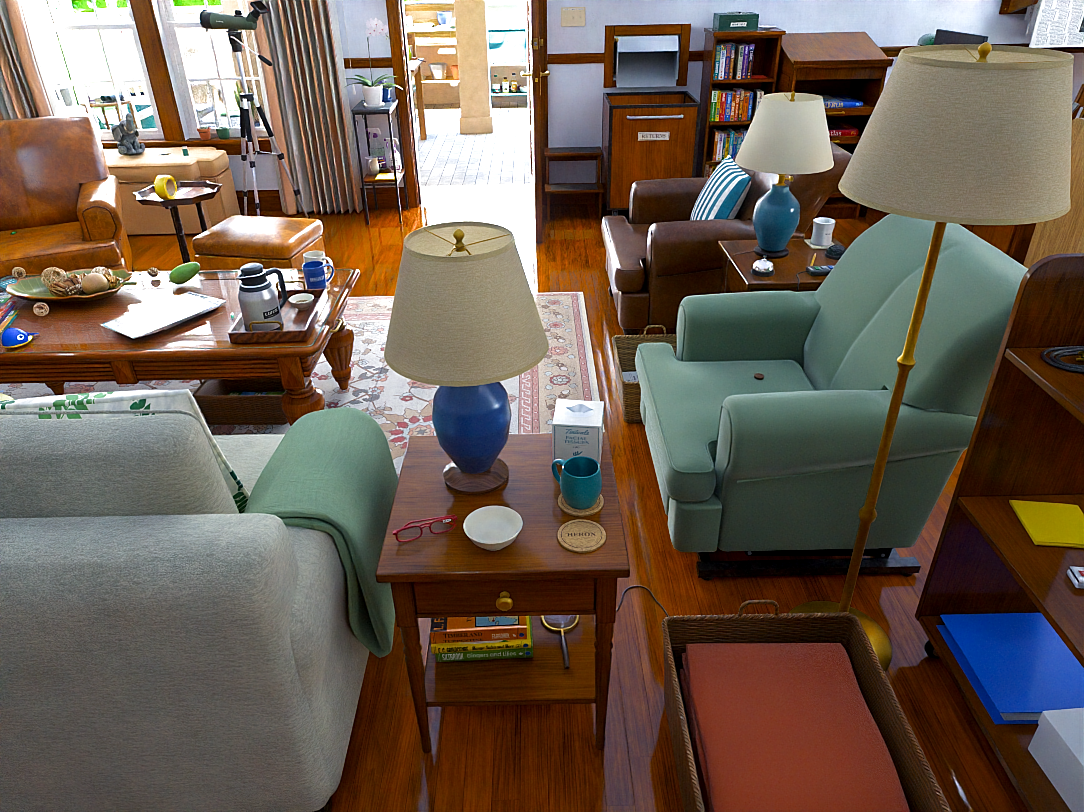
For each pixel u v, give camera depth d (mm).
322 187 5566
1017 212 1318
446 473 1771
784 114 2666
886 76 5313
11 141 4020
